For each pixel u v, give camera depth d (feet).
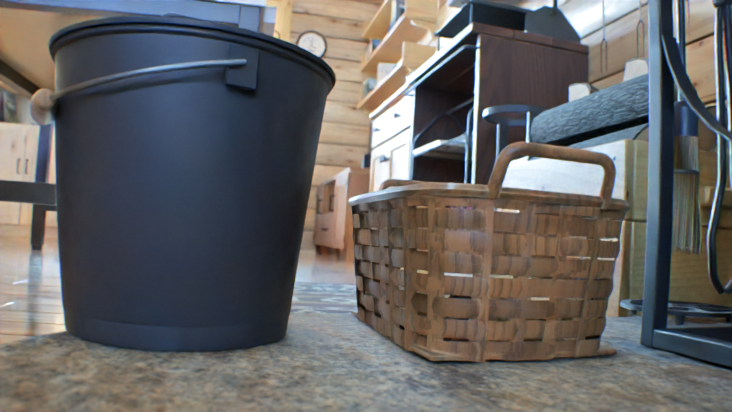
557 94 5.744
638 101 3.077
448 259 1.400
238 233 1.371
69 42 1.313
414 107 7.590
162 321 1.302
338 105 14.752
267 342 1.505
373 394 1.087
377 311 1.839
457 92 7.760
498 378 1.281
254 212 1.398
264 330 1.483
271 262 1.468
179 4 4.057
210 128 1.301
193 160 1.293
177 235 1.295
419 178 7.584
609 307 2.868
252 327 1.440
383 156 8.901
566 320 1.642
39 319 2.350
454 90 7.747
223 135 1.319
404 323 1.541
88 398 0.888
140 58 1.248
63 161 1.351
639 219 2.836
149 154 1.266
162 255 1.290
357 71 14.874
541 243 1.454
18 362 1.051
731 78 1.947
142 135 1.262
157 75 1.254
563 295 1.477
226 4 4.148
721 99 1.951
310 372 1.245
